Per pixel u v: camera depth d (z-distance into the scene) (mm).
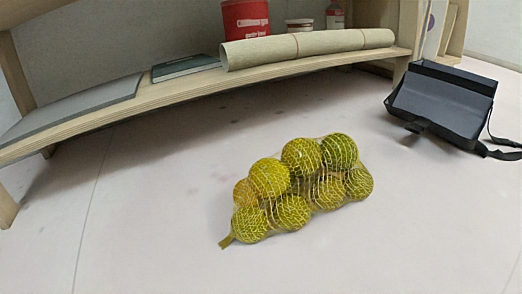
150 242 356
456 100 492
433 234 298
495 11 1225
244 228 319
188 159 582
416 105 585
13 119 610
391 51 693
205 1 802
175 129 752
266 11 678
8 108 583
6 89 552
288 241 344
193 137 686
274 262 313
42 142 348
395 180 428
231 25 675
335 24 881
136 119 886
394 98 642
